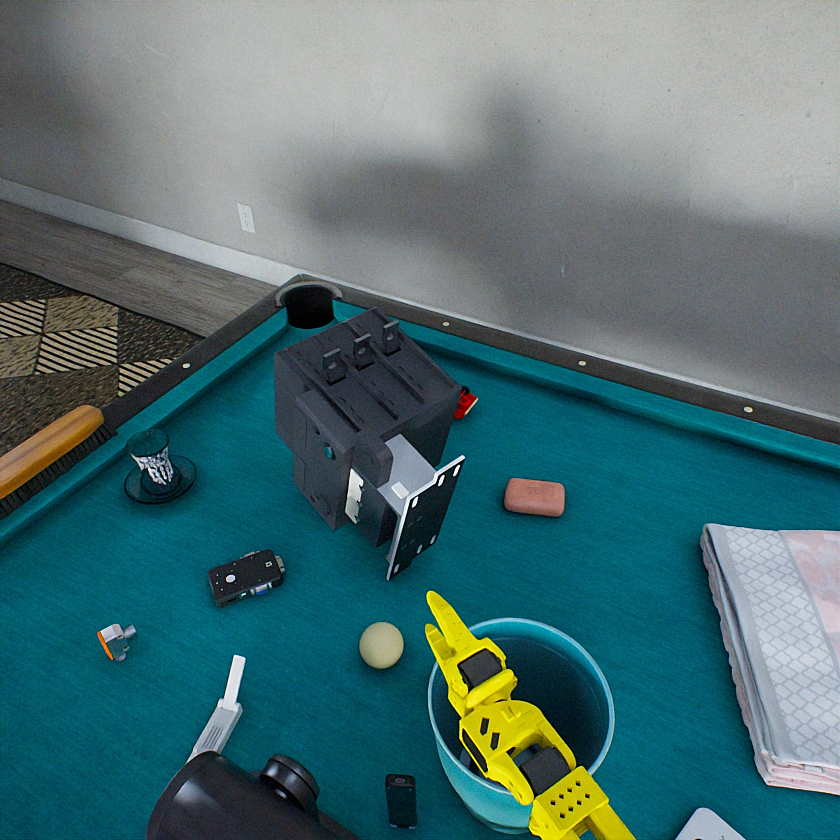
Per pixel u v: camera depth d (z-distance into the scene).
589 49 1.997
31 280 3.209
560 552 1.054
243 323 1.474
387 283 2.852
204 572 1.042
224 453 1.234
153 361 2.735
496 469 1.190
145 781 0.826
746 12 1.789
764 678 0.855
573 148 2.168
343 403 0.953
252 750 0.846
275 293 1.566
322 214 2.816
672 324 2.335
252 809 0.636
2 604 1.013
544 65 2.078
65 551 1.080
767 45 1.804
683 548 1.057
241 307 3.040
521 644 0.793
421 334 1.430
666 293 2.284
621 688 0.893
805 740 0.809
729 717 0.866
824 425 1.195
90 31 2.888
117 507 1.144
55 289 3.149
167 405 1.273
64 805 0.812
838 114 1.813
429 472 0.936
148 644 0.956
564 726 0.805
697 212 2.097
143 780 0.827
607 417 1.285
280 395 1.051
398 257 2.747
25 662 0.944
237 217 3.069
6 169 3.709
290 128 2.657
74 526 1.116
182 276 3.248
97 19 2.835
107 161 3.284
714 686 0.895
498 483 1.165
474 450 1.226
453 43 2.174
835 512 1.106
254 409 1.324
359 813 0.792
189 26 2.632
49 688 0.915
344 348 1.015
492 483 1.165
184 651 0.946
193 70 2.735
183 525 1.112
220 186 3.013
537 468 1.189
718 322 2.256
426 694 0.891
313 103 2.544
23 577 1.046
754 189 1.991
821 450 1.150
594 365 1.338
